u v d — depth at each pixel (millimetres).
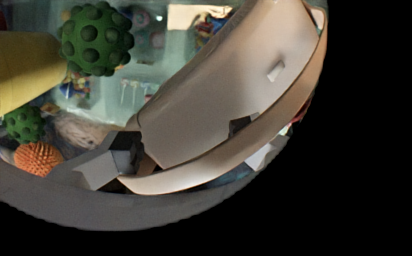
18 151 231
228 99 88
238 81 86
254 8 86
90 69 171
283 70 73
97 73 167
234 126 66
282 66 73
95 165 70
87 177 67
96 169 70
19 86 175
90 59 157
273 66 77
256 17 83
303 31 67
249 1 137
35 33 236
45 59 215
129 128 115
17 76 174
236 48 87
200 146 94
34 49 207
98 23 165
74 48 165
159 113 106
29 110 246
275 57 76
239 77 86
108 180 72
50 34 257
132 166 74
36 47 212
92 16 166
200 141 94
